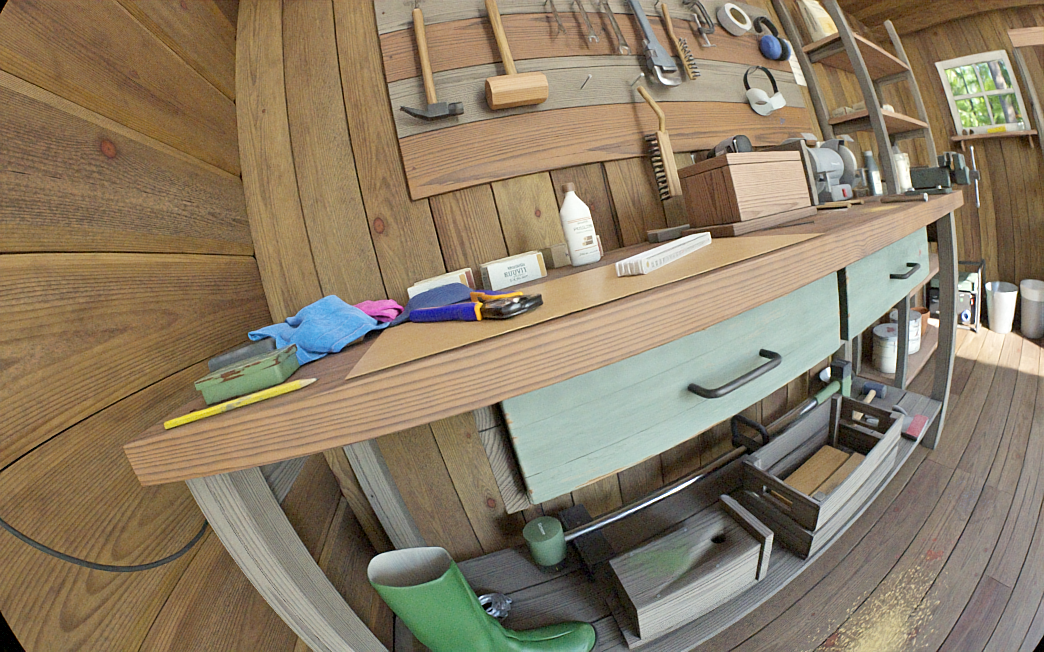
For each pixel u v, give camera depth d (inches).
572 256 27.31
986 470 18.59
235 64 25.43
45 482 3.59
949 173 19.97
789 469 31.32
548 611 26.02
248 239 28.05
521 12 31.10
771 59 39.38
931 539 18.31
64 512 4.01
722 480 36.47
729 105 38.05
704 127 37.42
